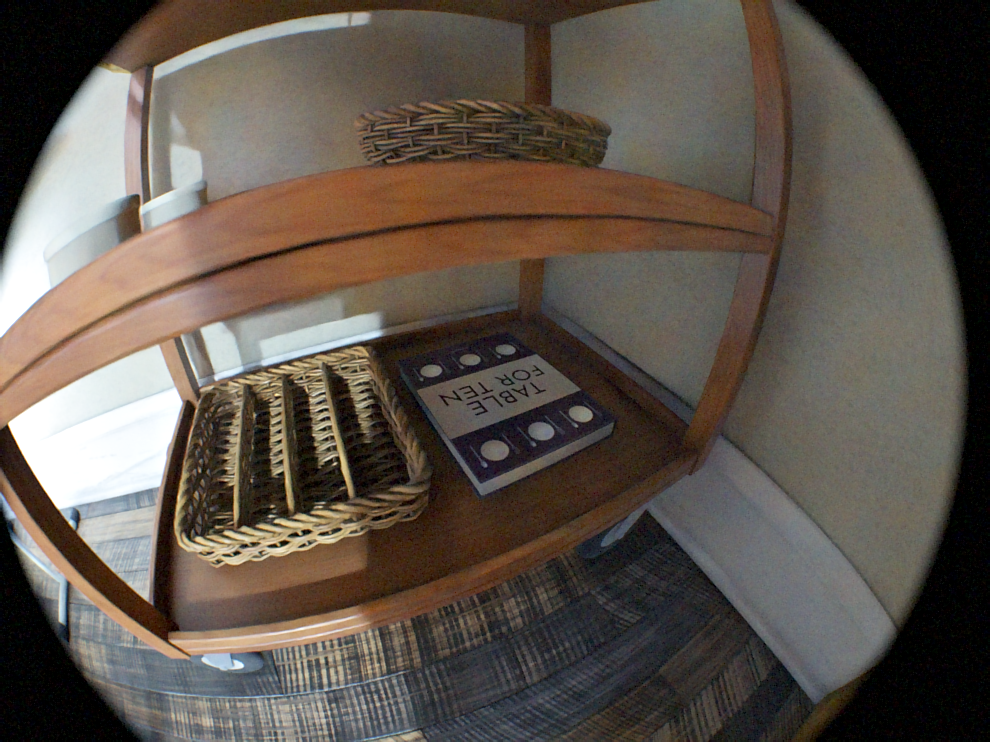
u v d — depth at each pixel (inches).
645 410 18.64
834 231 7.78
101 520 15.88
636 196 5.66
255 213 3.38
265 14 7.92
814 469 10.84
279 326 22.03
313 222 3.81
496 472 13.93
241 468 12.43
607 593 17.09
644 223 6.10
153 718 5.06
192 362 19.75
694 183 13.89
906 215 3.61
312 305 22.48
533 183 4.78
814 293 9.75
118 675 5.94
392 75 16.32
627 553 19.16
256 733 8.25
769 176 7.95
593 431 15.81
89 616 8.07
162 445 20.30
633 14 10.83
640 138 15.68
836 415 9.55
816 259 9.16
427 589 10.06
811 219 8.71
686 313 17.17
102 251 4.02
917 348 4.74
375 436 17.07
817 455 10.67
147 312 3.14
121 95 6.73
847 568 7.79
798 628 9.77
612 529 17.20
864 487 7.81
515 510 13.70
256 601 9.46
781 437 12.73
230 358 21.22
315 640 9.02
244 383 17.14
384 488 14.00
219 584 9.59
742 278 10.72
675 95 12.20
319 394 19.74
